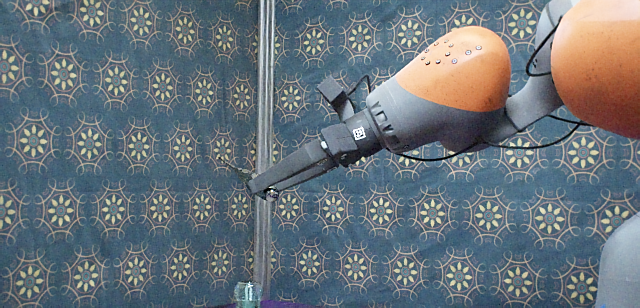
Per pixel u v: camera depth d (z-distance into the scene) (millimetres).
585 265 1745
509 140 1838
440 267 1919
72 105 1751
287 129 2161
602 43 827
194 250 2013
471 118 1273
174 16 1964
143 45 1893
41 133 1696
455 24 1914
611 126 859
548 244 1786
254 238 2171
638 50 808
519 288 1818
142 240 1892
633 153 1700
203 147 2035
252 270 2169
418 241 1950
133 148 1872
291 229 2146
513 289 1825
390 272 1988
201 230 2031
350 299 2046
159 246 1930
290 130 2155
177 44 1971
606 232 1724
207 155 2045
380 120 1288
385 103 1286
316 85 2115
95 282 1796
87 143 1779
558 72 874
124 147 1853
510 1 1846
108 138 1820
